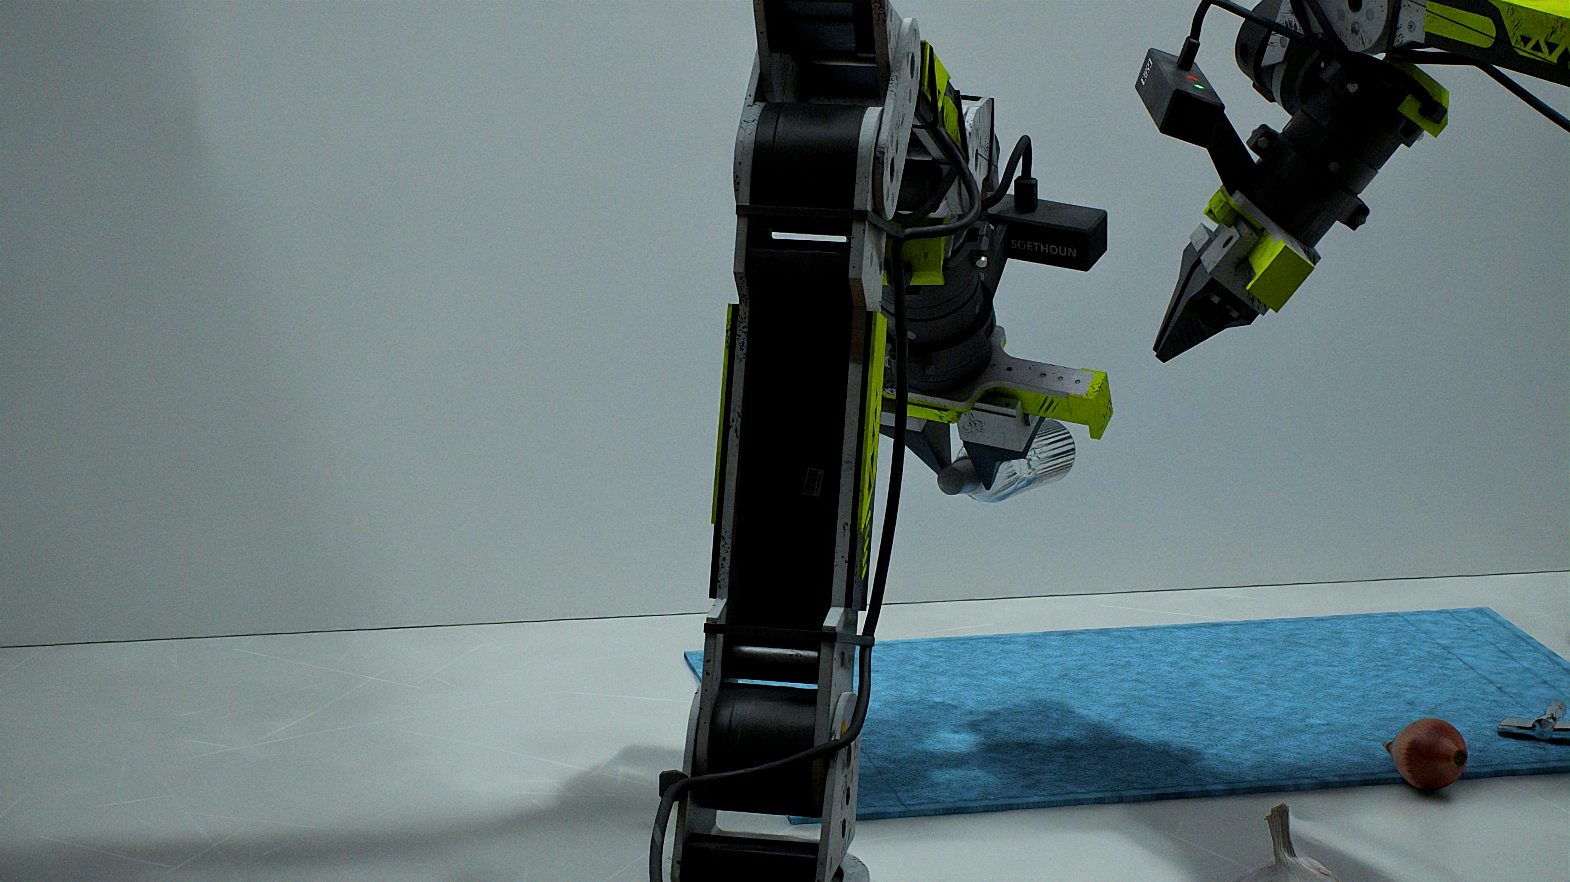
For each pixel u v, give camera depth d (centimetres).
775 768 148.1
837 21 154.7
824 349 155.1
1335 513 238.9
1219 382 234.8
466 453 225.5
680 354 226.8
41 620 222.5
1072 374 186.0
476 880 182.9
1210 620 230.9
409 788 196.9
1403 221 234.7
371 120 219.1
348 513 224.9
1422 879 184.3
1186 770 199.9
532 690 214.7
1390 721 209.0
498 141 221.0
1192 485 236.2
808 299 155.5
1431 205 234.8
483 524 226.9
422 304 222.5
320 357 222.0
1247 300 190.6
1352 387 236.9
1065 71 227.4
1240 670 218.8
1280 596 236.7
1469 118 233.9
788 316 155.6
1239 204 190.8
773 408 155.3
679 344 226.6
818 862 147.4
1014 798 195.0
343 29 217.3
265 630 225.6
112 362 219.4
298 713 209.9
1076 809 194.5
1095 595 236.5
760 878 148.1
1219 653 222.3
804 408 155.1
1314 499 238.3
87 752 202.5
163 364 220.1
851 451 151.3
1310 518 238.6
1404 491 239.5
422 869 184.4
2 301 217.1
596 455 227.3
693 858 148.6
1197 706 211.5
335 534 225.0
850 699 150.8
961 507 233.3
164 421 221.0
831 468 154.6
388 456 224.5
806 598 154.3
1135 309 232.4
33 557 221.4
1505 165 235.2
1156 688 215.0
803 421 155.0
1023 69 226.8
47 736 205.2
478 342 223.9
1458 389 238.5
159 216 217.8
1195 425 235.2
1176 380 234.2
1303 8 189.9
